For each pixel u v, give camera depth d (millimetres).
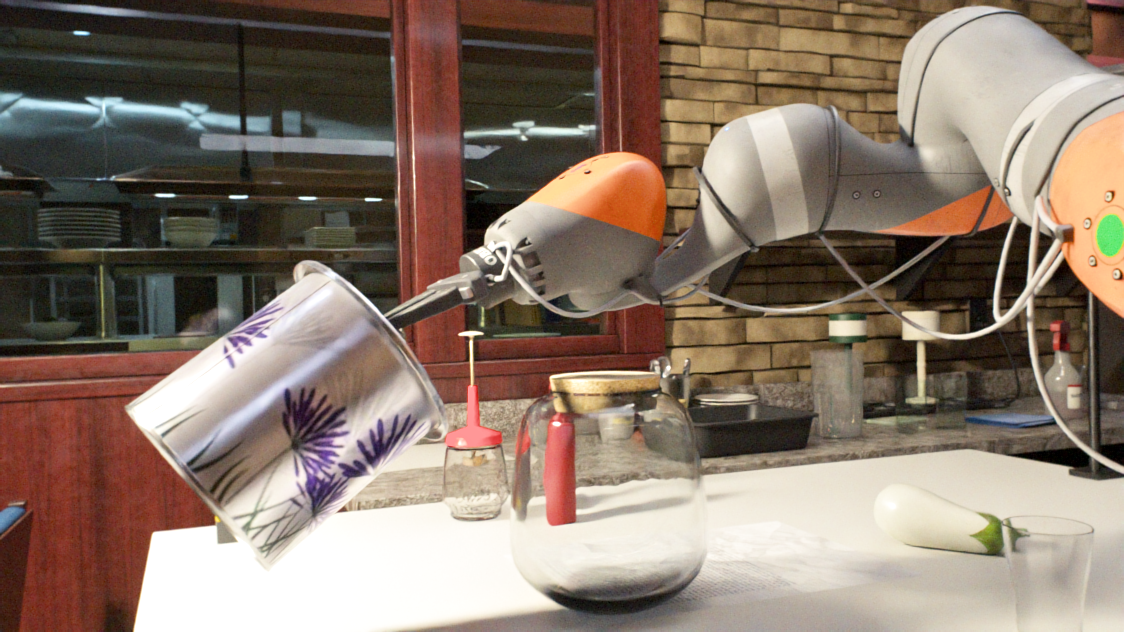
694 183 2569
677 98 2549
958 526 1175
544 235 947
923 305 2841
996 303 853
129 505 2039
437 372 2277
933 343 2863
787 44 2685
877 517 1231
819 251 2721
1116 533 1272
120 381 2023
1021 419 2343
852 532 1303
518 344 2392
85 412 2007
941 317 2886
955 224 962
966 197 939
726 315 2603
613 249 971
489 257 947
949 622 941
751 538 1281
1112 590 1033
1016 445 2146
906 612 973
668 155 2518
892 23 2812
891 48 2817
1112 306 591
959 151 920
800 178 930
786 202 941
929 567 1130
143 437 2048
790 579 1092
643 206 982
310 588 1103
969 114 840
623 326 2468
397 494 1647
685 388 2332
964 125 855
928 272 2673
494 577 1128
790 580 1088
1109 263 567
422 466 1921
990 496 1515
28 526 1689
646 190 987
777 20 2676
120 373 2058
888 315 2809
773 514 1421
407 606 1028
